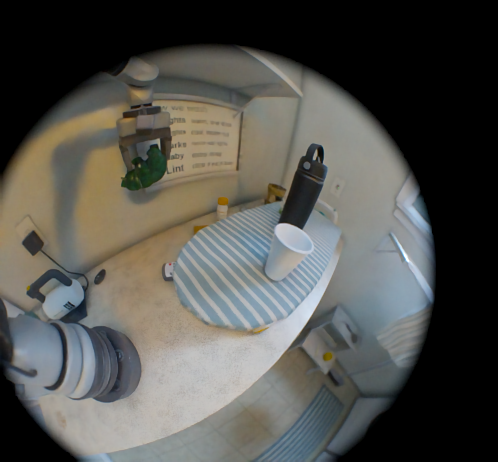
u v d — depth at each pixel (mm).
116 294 332
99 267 390
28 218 130
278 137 423
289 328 284
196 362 245
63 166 139
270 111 283
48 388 50
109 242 390
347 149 253
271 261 210
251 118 299
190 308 208
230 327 193
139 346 256
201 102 194
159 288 350
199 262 259
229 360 248
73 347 103
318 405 579
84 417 110
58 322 112
